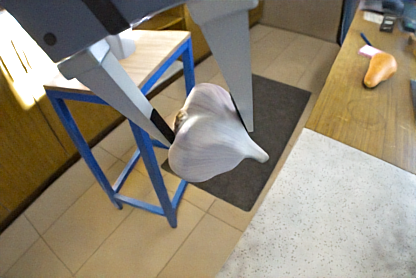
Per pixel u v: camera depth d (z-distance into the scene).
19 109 0.908
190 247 1.017
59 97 0.627
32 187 1.100
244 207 1.138
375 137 0.381
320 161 0.353
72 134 0.752
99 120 1.355
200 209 1.146
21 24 0.078
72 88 0.578
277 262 0.256
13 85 0.843
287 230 0.283
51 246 1.011
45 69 0.947
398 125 0.400
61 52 0.091
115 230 1.078
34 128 1.008
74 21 0.079
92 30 0.083
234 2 0.088
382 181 0.319
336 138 0.384
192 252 1.001
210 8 0.090
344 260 0.249
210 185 1.230
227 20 0.097
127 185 1.254
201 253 0.996
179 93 1.800
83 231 1.072
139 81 0.569
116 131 1.549
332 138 0.385
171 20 1.573
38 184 1.128
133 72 0.603
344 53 0.606
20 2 0.071
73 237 1.048
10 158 0.942
